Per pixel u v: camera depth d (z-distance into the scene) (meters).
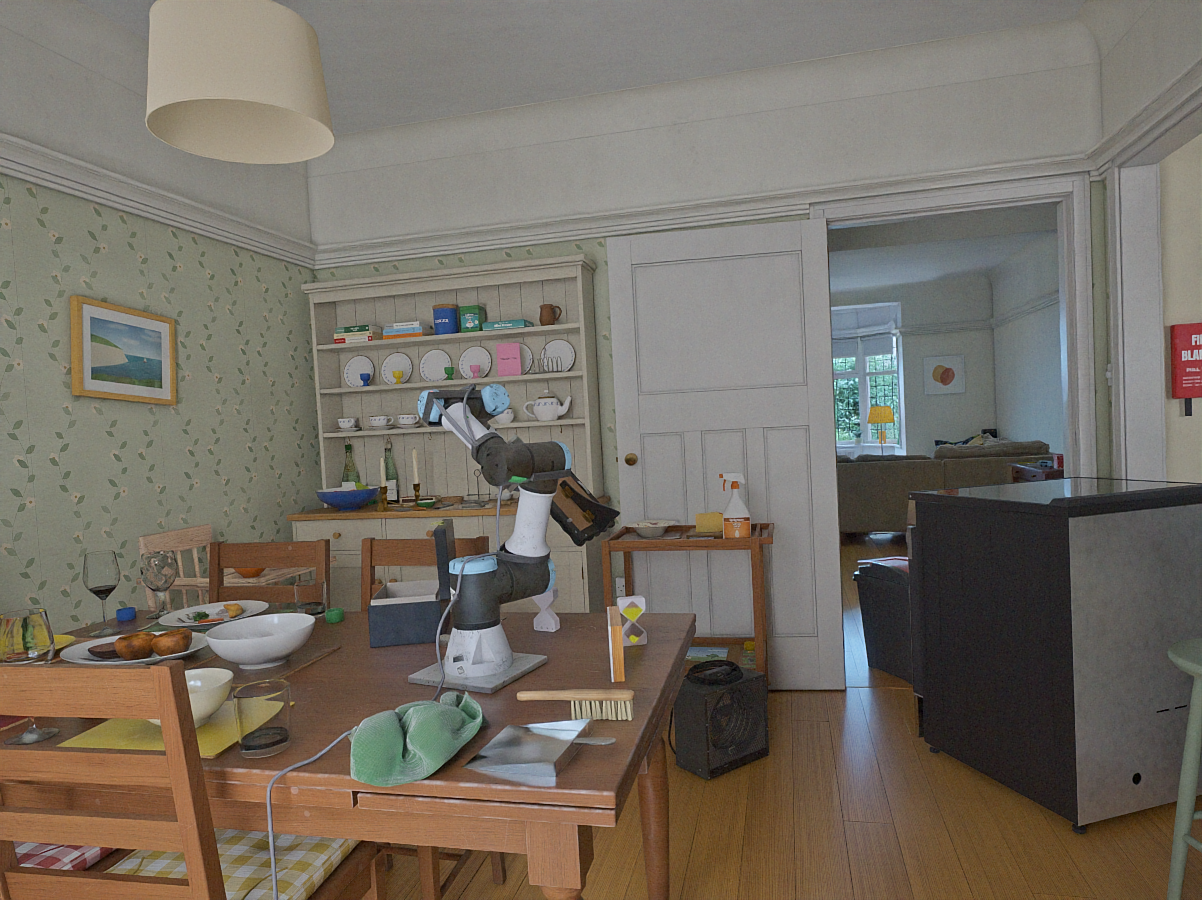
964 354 8.922
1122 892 1.881
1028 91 3.099
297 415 3.711
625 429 3.415
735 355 3.339
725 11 2.750
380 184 3.779
